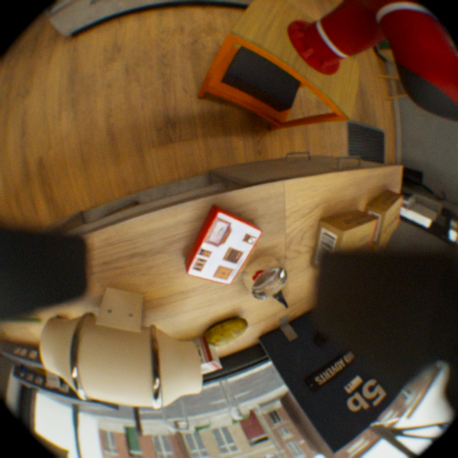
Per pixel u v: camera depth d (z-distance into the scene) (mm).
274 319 426
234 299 331
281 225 298
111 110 524
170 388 139
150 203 473
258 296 308
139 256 226
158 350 163
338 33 145
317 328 415
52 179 502
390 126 1240
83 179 595
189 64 556
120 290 232
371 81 910
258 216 273
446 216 667
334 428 136
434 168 949
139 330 184
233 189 249
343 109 368
